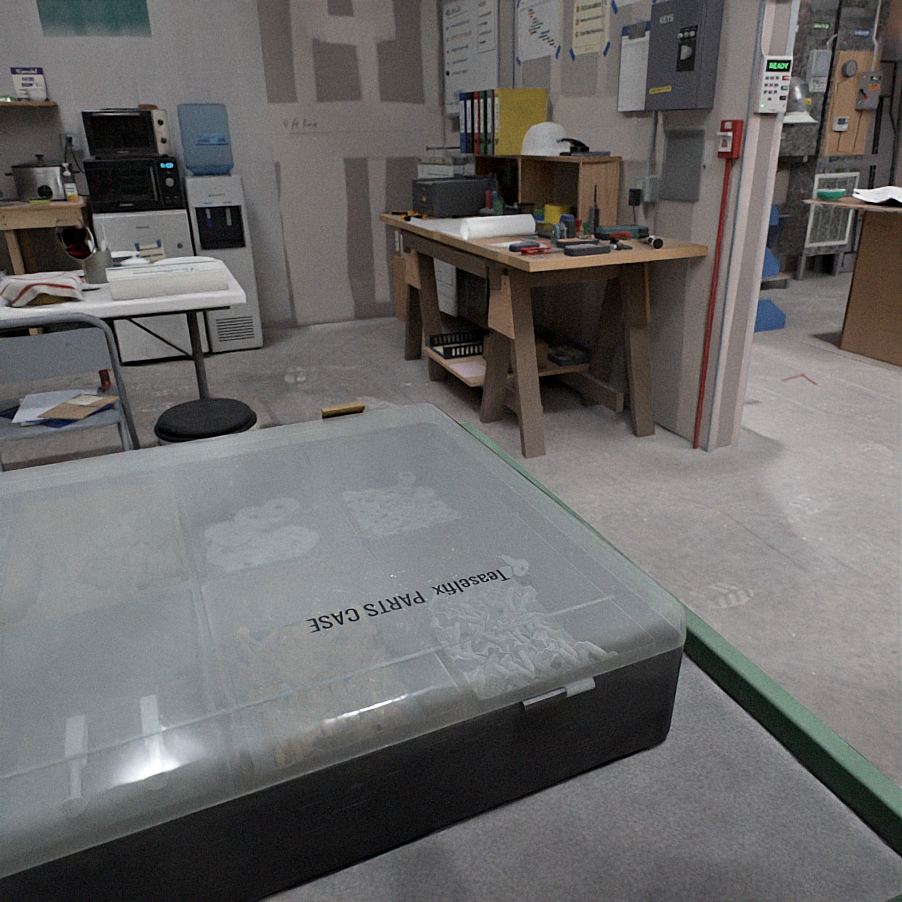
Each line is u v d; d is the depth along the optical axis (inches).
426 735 10.43
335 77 181.61
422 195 155.90
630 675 11.76
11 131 161.50
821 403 138.02
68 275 94.31
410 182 197.53
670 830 11.28
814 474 110.31
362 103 186.02
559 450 120.44
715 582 84.87
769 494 104.68
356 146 189.16
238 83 174.28
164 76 168.32
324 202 191.15
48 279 94.77
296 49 176.27
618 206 129.68
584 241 109.90
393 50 184.29
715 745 12.81
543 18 142.10
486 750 11.05
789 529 95.57
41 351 78.62
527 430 117.08
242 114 176.91
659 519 98.69
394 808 10.71
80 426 85.03
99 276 104.16
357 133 188.11
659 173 117.97
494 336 121.59
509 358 125.50
